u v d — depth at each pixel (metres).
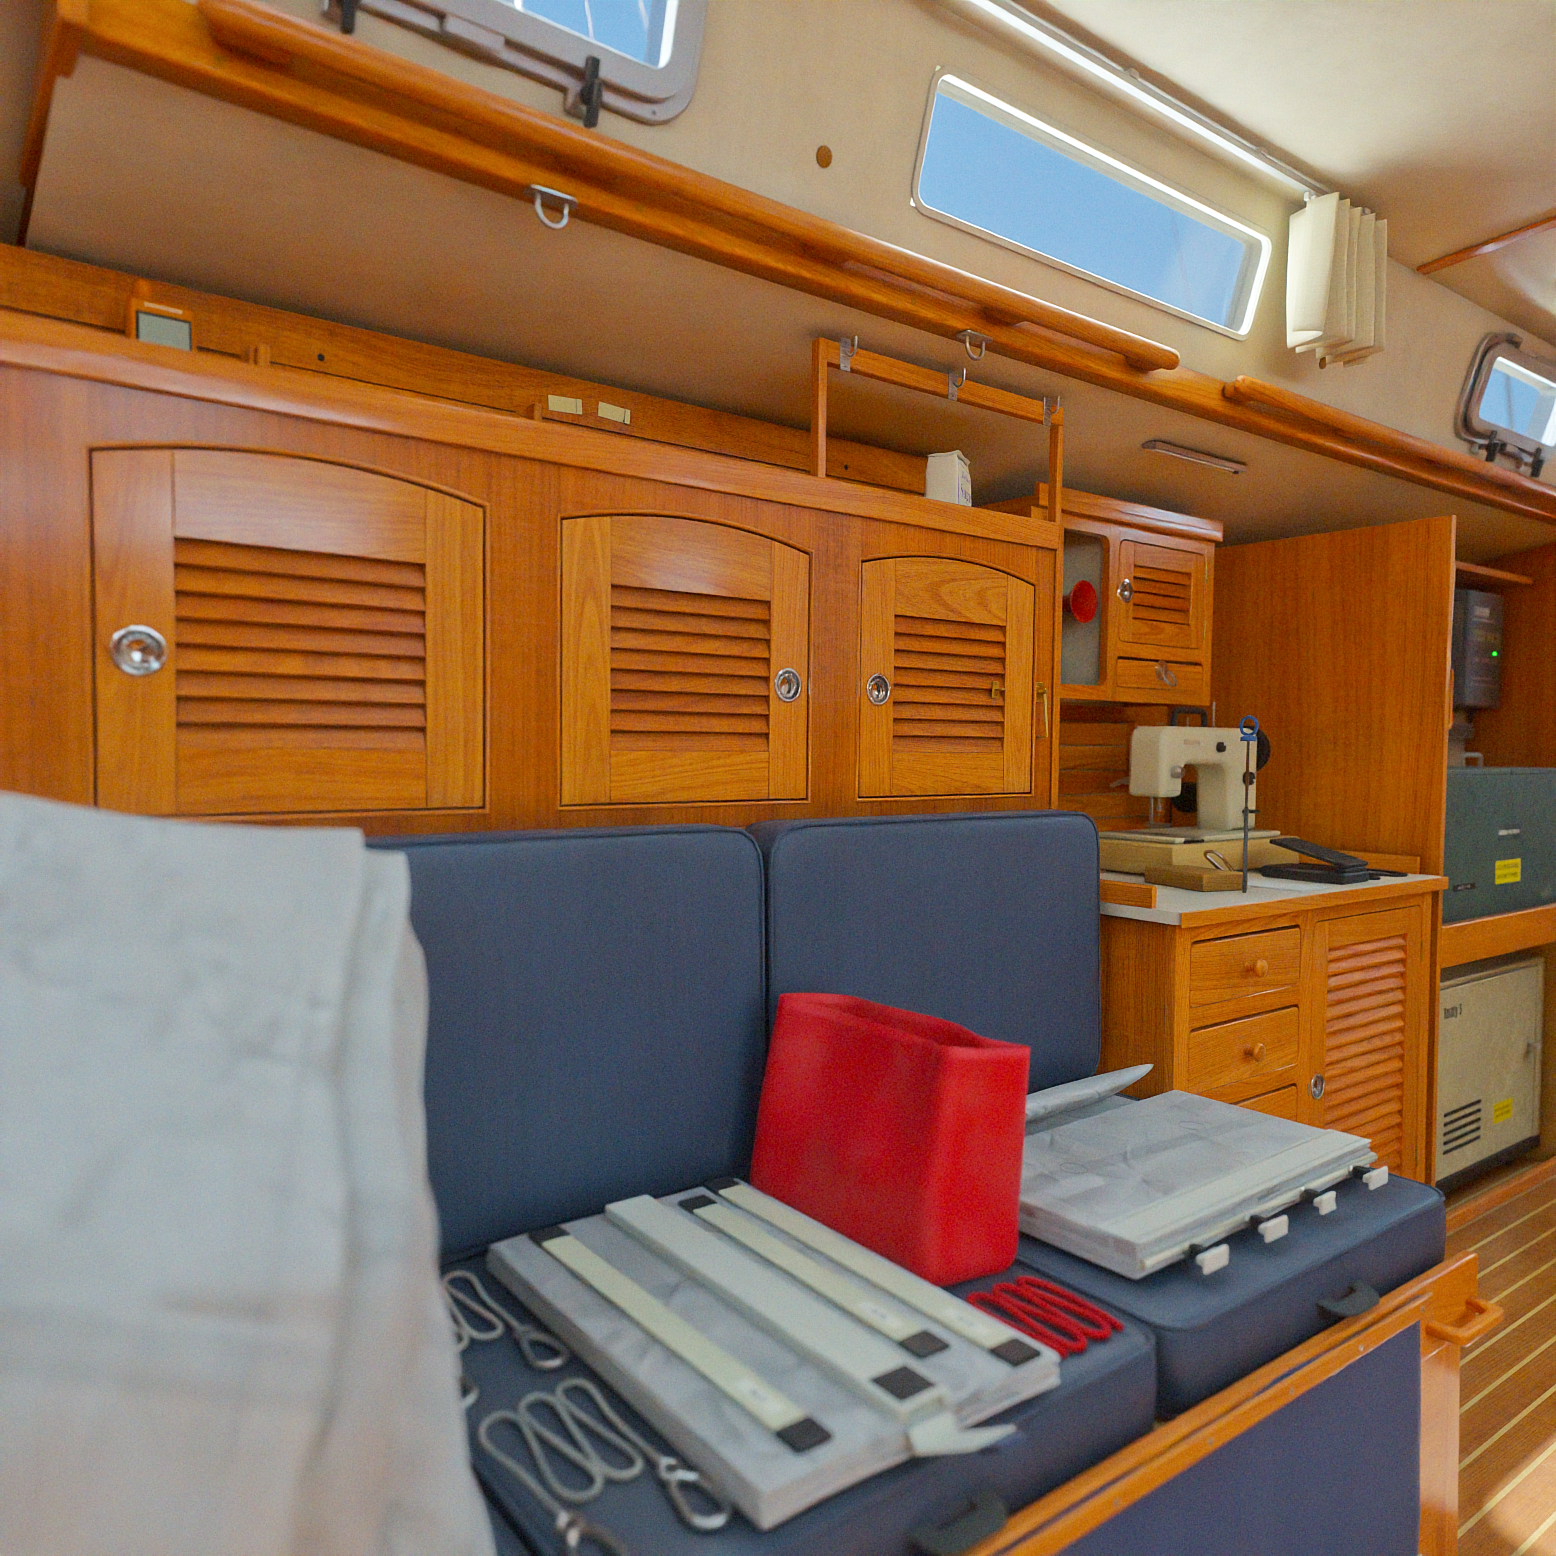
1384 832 2.388
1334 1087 2.085
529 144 1.193
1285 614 2.547
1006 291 1.568
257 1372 0.477
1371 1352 1.232
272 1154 0.542
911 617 1.687
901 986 1.541
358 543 1.188
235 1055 0.595
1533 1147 2.768
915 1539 0.847
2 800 0.743
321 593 1.172
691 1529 0.788
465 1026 1.169
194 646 1.108
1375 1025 2.184
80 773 1.047
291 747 1.156
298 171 1.154
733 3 1.287
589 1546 0.773
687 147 1.304
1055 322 1.637
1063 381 1.805
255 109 1.066
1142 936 1.810
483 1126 1.182
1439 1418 1.390
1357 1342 1.194
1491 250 2.137
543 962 1.223
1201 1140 1.451
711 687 1.467
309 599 1.162
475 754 1.273
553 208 1.247
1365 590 2.411
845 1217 1.216
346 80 1.081
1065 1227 1.214
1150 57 1.555
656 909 1.310
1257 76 1.606
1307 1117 2.022
